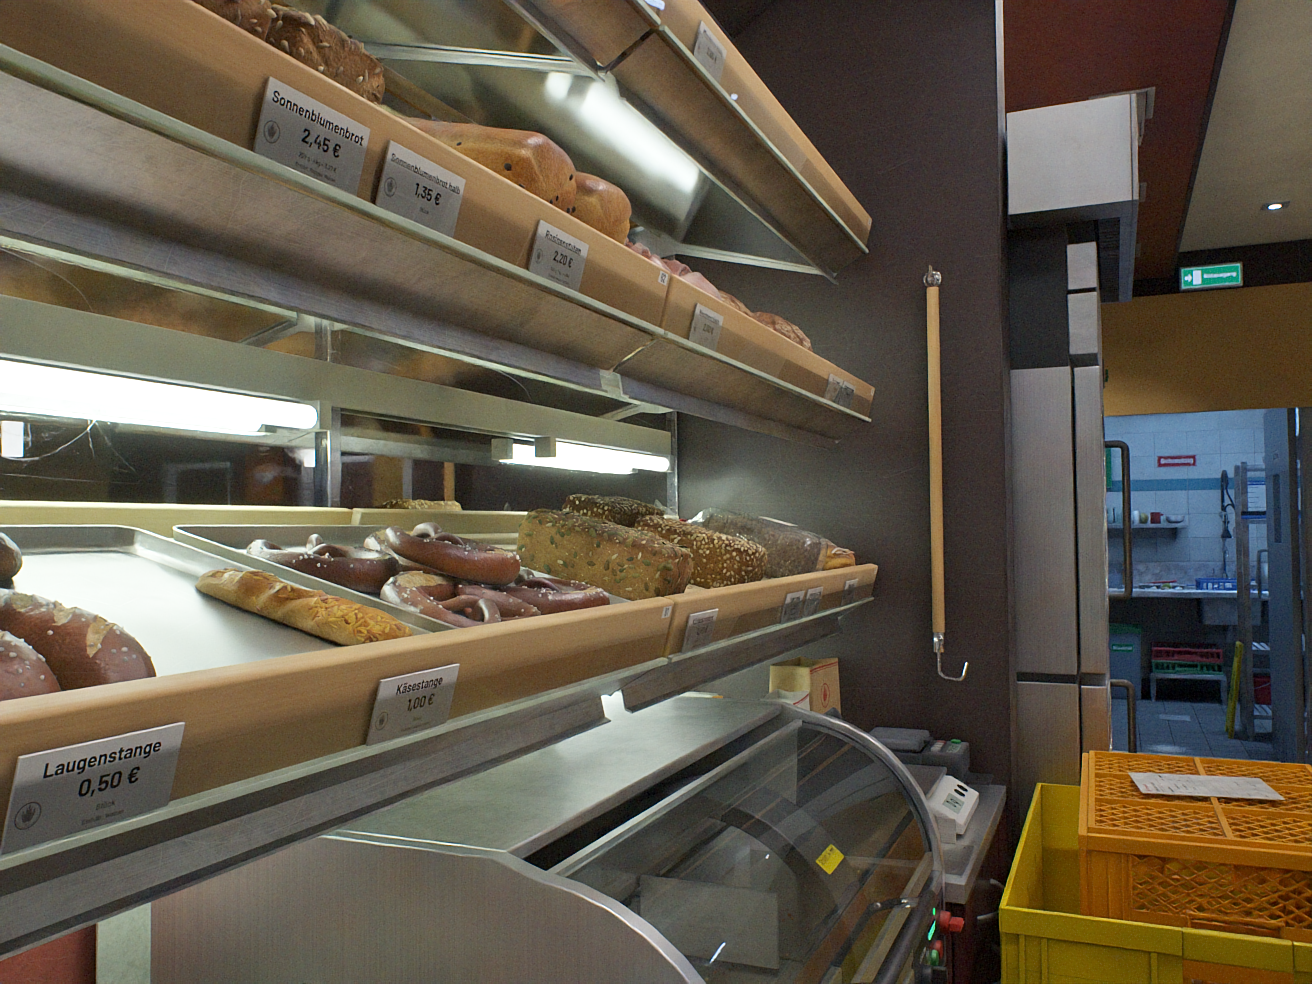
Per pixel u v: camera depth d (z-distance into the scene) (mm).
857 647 2248
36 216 562
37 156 539
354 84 731
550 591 1053
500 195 850
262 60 612
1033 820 2036
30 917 550
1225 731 7238
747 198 1674
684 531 1534
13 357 952
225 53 588
